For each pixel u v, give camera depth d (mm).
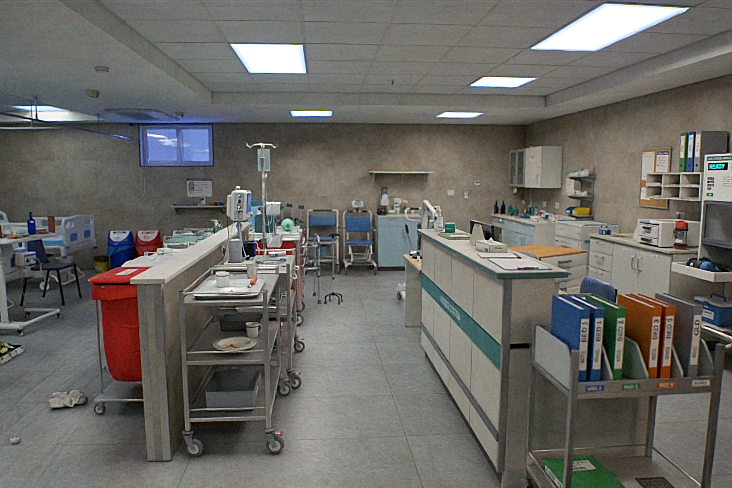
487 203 9095
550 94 6608
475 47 4247
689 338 2032
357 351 4628
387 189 8938
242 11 3322
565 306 2091
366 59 4713
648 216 5591
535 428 2507
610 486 2145
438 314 3803
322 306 6253
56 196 8540
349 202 8915
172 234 8454
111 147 8519
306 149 8761
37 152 8437
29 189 8494
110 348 3314
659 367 2038
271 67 5031
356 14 3398
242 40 4032
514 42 4085
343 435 3106
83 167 8521
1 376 3965
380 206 8962
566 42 4052
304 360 4397
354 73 5352
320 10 3313
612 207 6304
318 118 8075
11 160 8419
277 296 3572
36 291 7014
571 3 3139
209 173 8686
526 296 2427
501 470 2517
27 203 8516
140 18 3431
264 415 2875
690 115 4901
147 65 4182
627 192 5982
